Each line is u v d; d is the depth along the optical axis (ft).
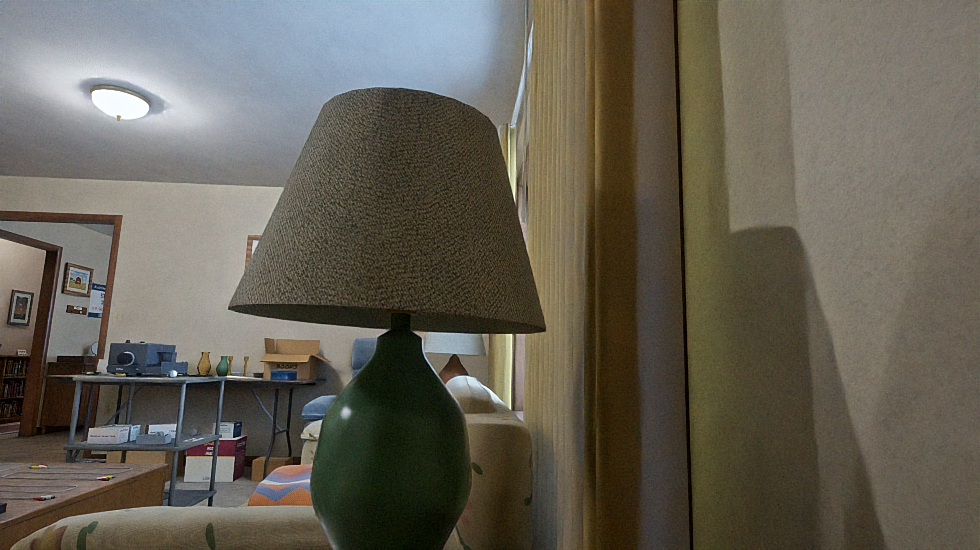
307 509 3.323
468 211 1.929
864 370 1.553
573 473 2.766
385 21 8.369
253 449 15.398
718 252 2.469
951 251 1.288
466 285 1.800
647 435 2.255
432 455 1.975
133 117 11.102
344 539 1.942
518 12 8.079
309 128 12.313
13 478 6.596
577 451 2.751
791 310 1.907
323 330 16.018
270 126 12.256
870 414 1.524
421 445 1.963
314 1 7.940
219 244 16.211
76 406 8.206
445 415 2.068
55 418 20.385
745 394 2.195
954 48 1.298
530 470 3.310
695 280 2.704
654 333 2.312
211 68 9.852
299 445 15.490
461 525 3.171
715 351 2.466
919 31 1.401
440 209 1.874
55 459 15.661
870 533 1.510
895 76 1.475
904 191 1.432
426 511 1.928
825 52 1.769
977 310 1.218
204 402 15.508
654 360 2.293
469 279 1.814
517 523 3.205
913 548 1.367
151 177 15.961
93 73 10.126
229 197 16.443
